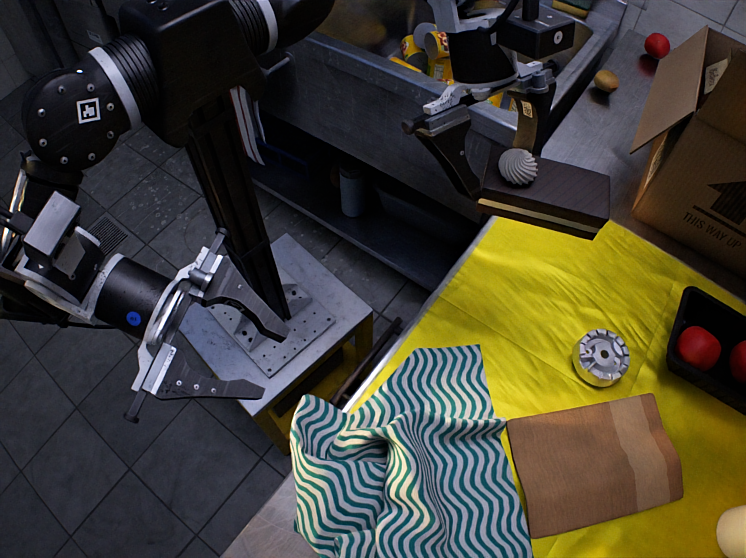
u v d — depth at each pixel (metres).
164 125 0.501
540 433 0.549
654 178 0.655
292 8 0.519
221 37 0.476
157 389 0.349
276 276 0.935
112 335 1.590
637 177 0.781
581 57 0.974
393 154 1.107
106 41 1.721
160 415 1.449
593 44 1.009
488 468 0.524
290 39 0.579
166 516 1.288
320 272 1.173
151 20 0.426
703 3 0.908
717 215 0.627
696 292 0.597
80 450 1.374
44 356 1.537
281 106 1.239
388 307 1.662
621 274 0.674
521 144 0.452
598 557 0.476
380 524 0.469
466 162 0.407
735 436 0.543
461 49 0.360
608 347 0.583
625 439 0.543
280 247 1.210
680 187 0.636
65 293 0.333
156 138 2.110
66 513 1.265
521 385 0.587
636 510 0.498
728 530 0.459
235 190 0.693
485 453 0.540
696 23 0.954
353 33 1.217
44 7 1.767
